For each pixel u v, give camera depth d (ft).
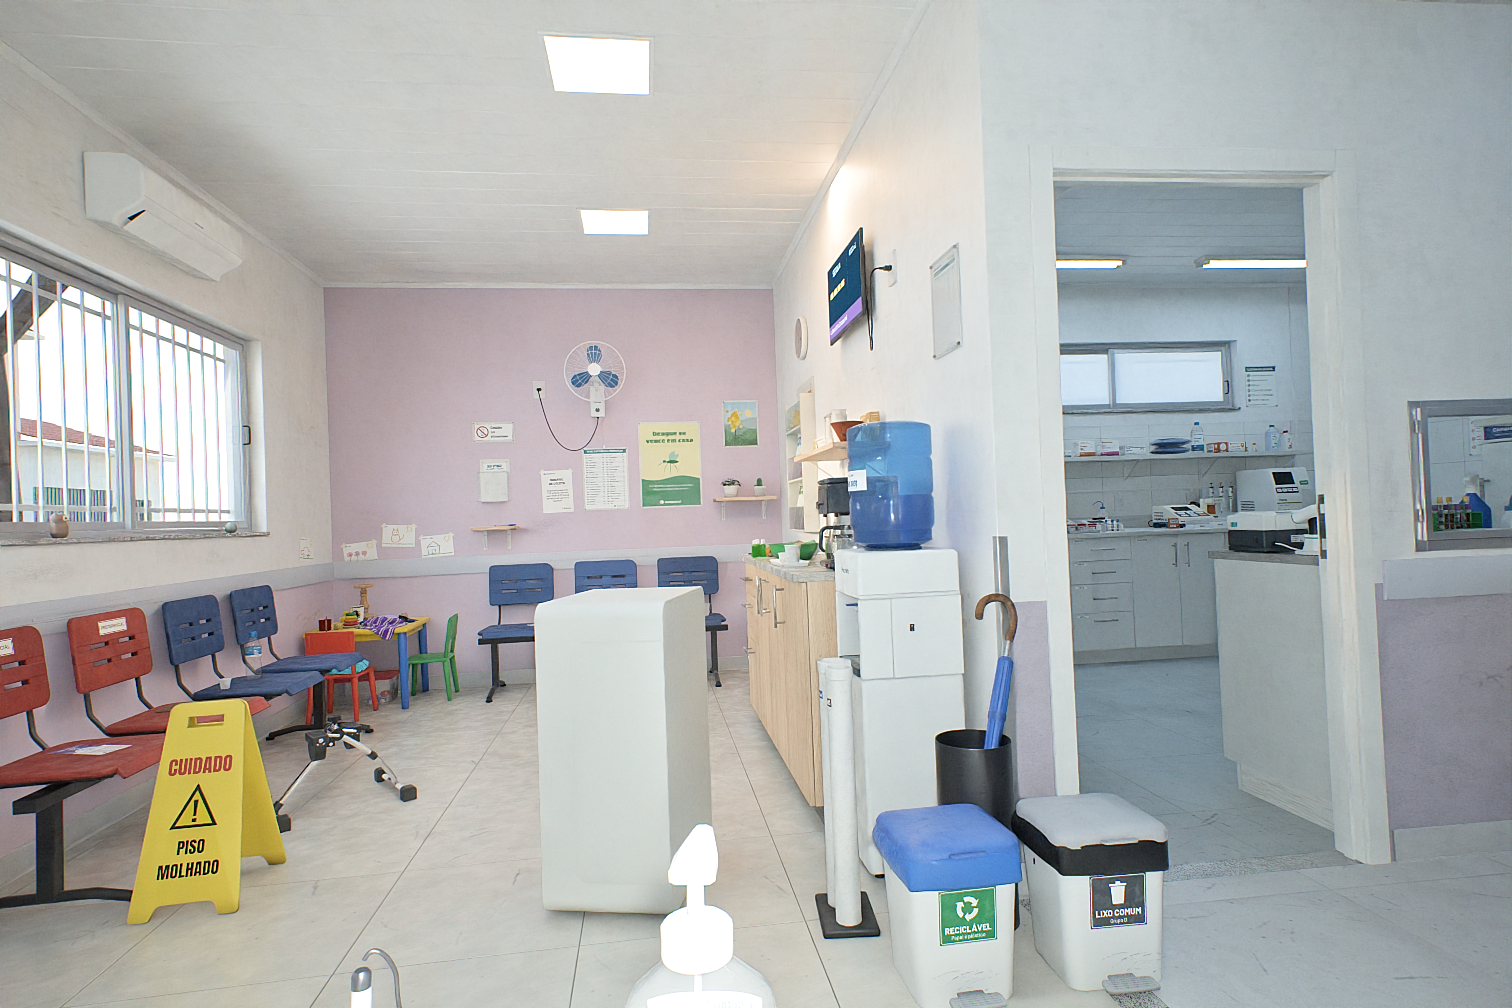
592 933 7.271
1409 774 8.232
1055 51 7.872
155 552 11.811
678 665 7.875
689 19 9.212
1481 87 8.487
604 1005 6.195
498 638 17.066
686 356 19.491
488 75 10.207
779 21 9.311
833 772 7.144
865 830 8.138
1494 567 8.361
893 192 10.415
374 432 18.503
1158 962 6.225
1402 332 8.318
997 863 5.972
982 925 6.018
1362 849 8.165
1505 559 8.380
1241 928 6.989
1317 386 8.470
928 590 8.162
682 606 8.113
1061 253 18.268
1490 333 8.452
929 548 8.545
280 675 12.885
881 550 8.392
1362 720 8.128
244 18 8.968
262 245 15.533
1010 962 6.081
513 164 12.719
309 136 11.633
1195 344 21.555
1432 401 8.334
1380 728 8.152
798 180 13.708
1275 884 7.757
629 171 13.113
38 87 9.924
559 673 7.536
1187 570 18.749
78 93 10.385
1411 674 8.258
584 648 7.487
